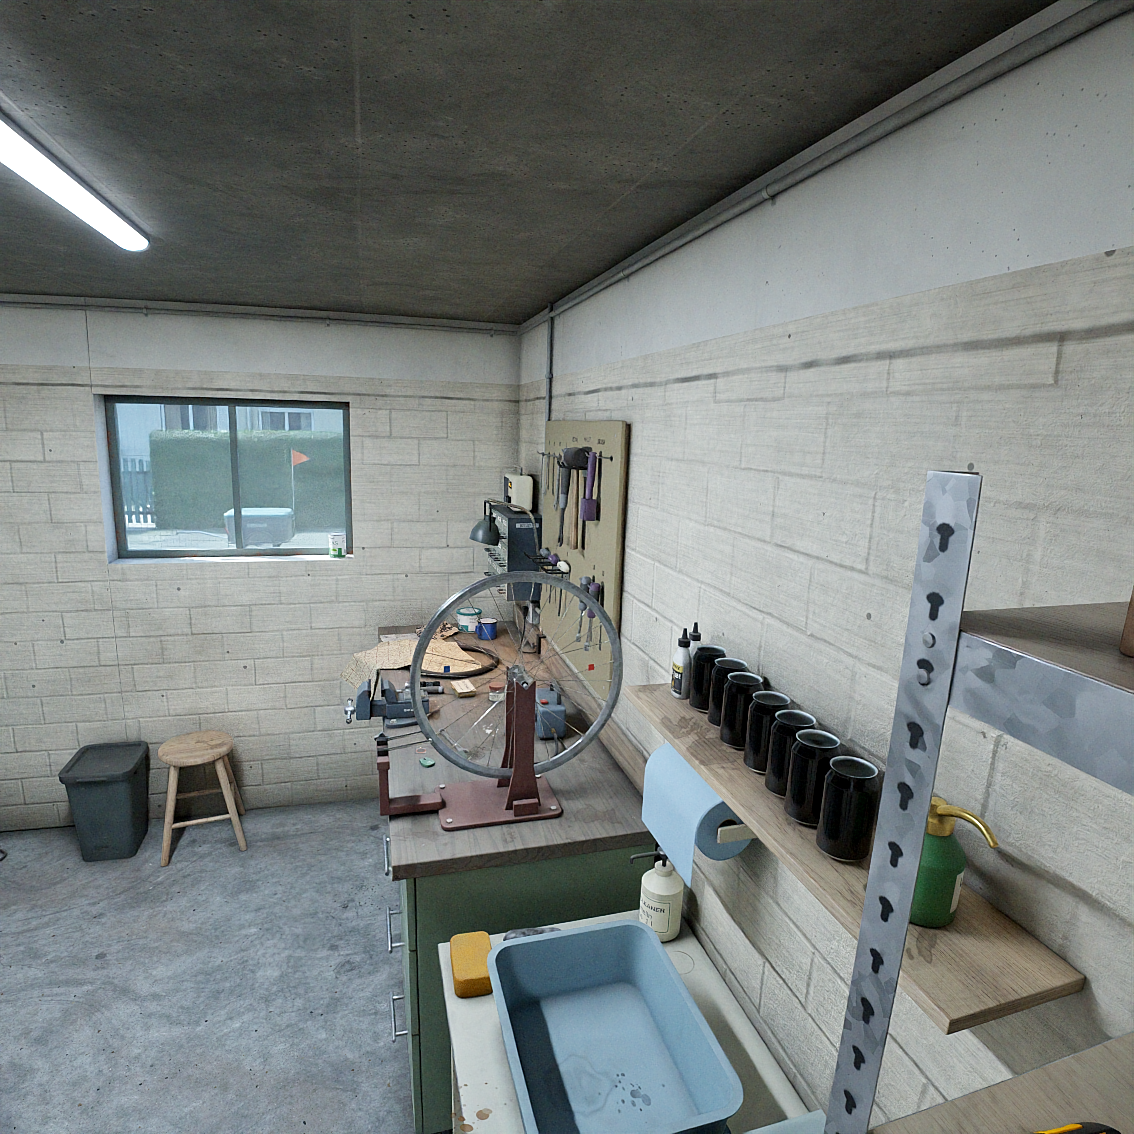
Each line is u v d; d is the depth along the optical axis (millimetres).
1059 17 650
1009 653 323
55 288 2404
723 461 1351
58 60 830
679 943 1480
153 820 3056
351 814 3196
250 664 3052
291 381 2864
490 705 2283
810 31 741
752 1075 1163
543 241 1678
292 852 2886
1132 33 584
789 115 950
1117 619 383
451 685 2407
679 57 812
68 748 2899
